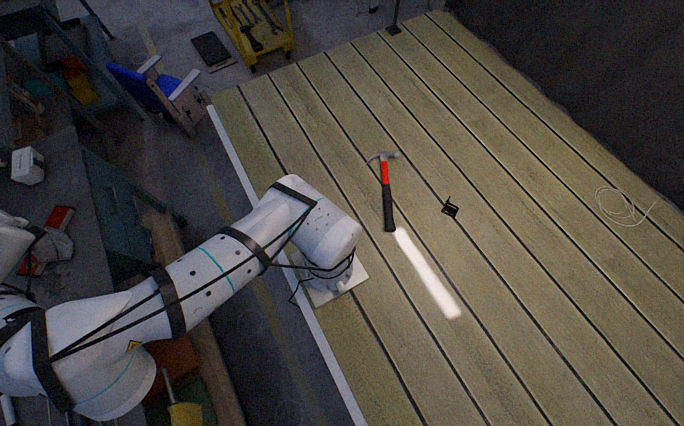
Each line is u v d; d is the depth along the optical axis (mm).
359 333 860
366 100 1249
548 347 841
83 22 2361
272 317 1605
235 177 1987
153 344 1313
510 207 1031
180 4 2815
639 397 789
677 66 867
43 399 726
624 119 1052
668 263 943
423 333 859
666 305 889
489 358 830
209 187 1954
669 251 960
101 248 892
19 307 456
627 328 862
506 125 1187
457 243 976
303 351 1533
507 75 1308
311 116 1212
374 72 1320
